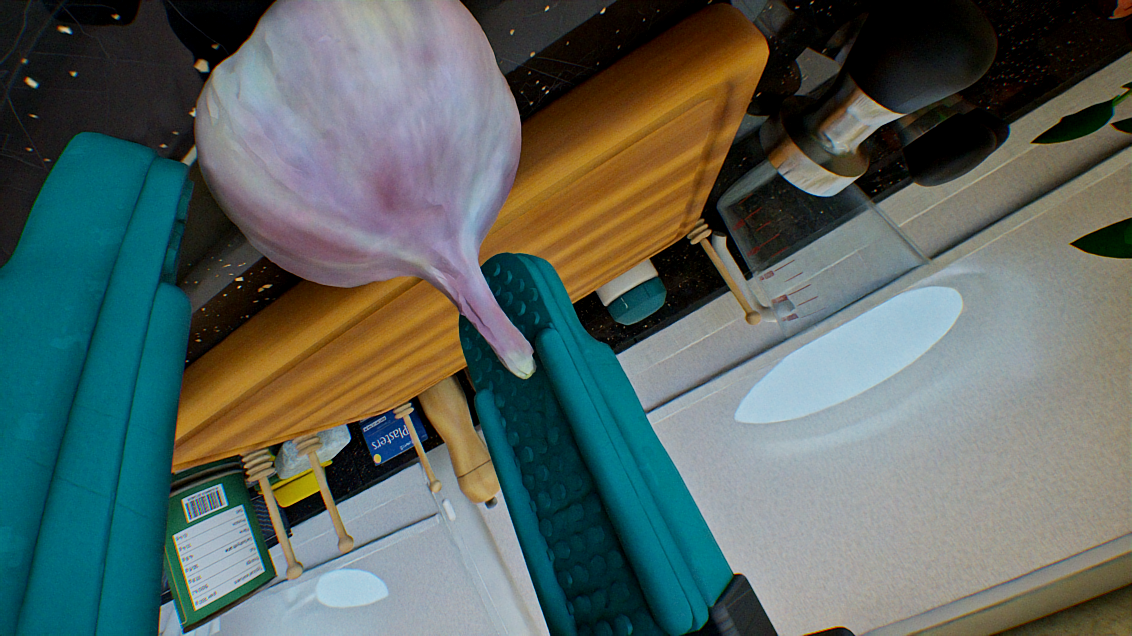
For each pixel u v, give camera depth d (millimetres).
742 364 444
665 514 55
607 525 57
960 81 135
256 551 316
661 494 57
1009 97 362
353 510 628
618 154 126
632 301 375
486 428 77
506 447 74
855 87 161
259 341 130
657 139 130
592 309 501
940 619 351
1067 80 345
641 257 313
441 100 52
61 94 51
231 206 51
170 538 285
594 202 154
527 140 113
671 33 106
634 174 149
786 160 193
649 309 378
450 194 60
